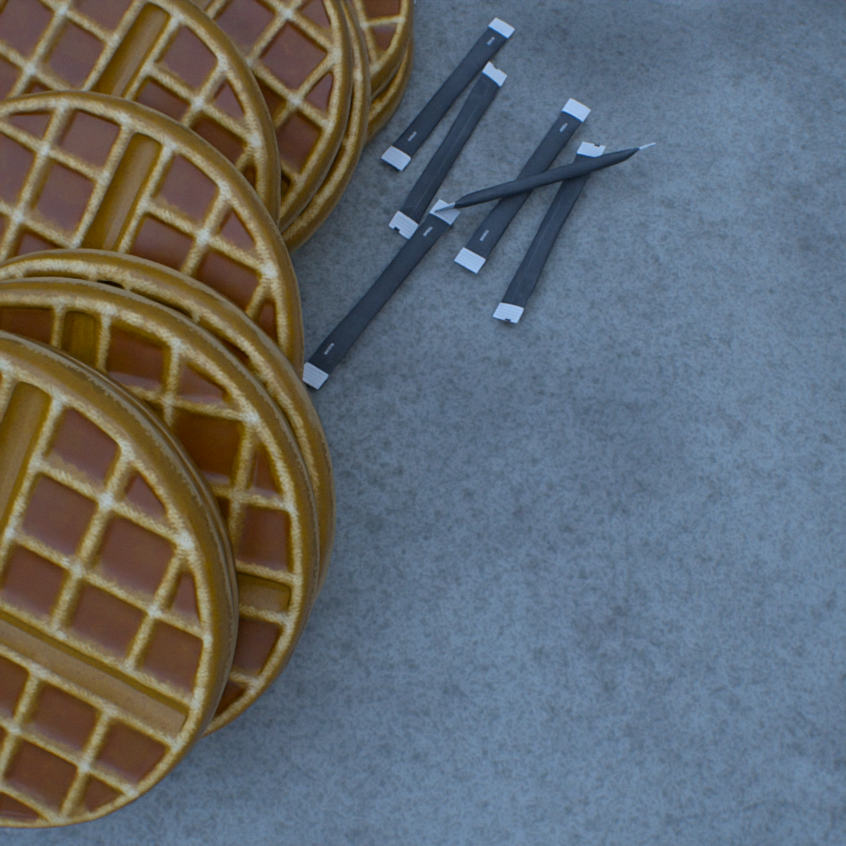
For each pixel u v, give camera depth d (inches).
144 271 13.77
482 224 19.57
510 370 18.86
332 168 17.89
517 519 17.82
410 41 20.64
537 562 17.55
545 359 18.97
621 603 17.32
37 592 12.74
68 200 14.56
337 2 16.91
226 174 14.24
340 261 19.61
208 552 12.36
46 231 14.63
